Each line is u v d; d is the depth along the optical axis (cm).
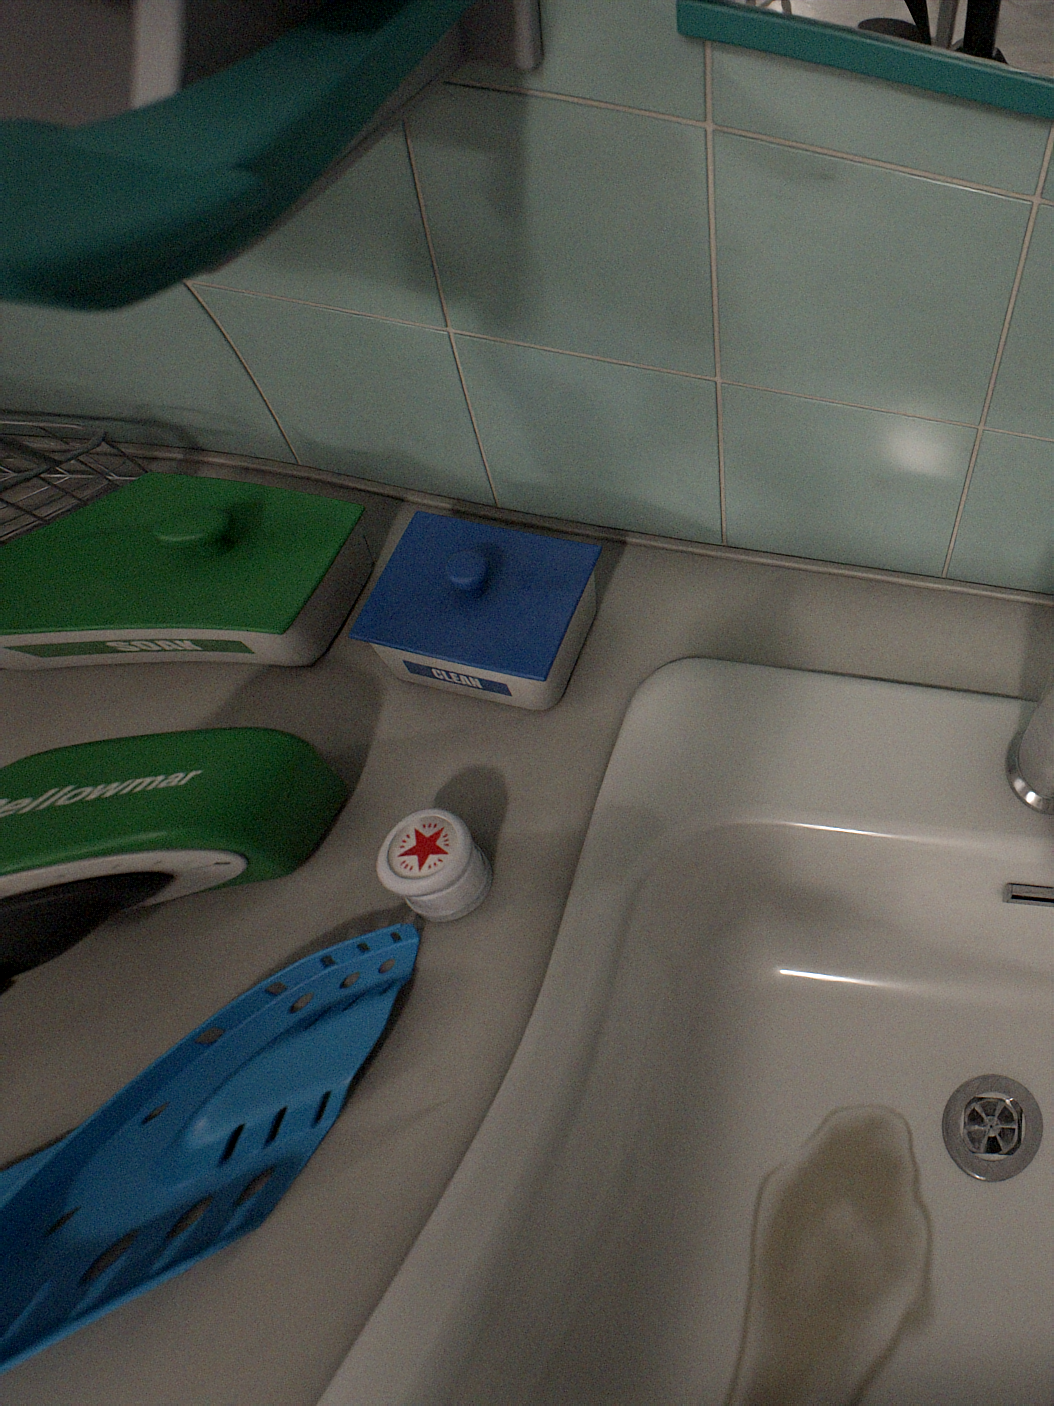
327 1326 33.9
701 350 47.4
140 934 39.1
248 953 38.7
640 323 46.2
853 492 55.0
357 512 48.5
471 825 43.5
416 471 54.6
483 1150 35.0
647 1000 43.4
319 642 46.3
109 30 30.1
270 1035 37.1
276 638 43.7
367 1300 34.1
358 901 40.0
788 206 41.2
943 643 58.1
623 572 56.5
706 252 43.1
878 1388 42.4
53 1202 35.5
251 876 39.0
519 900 41.7
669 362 48.0
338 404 50.7
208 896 39.8
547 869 43.2
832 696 52.9
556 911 41.9
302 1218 34.9
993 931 53.7
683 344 47.1
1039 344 46.5
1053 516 56.2
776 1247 43.8
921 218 41.5
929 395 49.2
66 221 18.6
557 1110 35.9
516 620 46.9
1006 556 59.2
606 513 56.8
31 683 44.9
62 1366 34.1
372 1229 34.7
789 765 49.5
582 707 49.8
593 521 57.4
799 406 50.0
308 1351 33.7
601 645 52.7
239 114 21.9
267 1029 37.2
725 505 56.1
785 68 36.8
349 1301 34.1
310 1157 35.6
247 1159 35.5
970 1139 53.3
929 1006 53.8
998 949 54.7
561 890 42.7
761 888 50.5
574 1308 39.4
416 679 46.9
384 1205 35.0
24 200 18.8
